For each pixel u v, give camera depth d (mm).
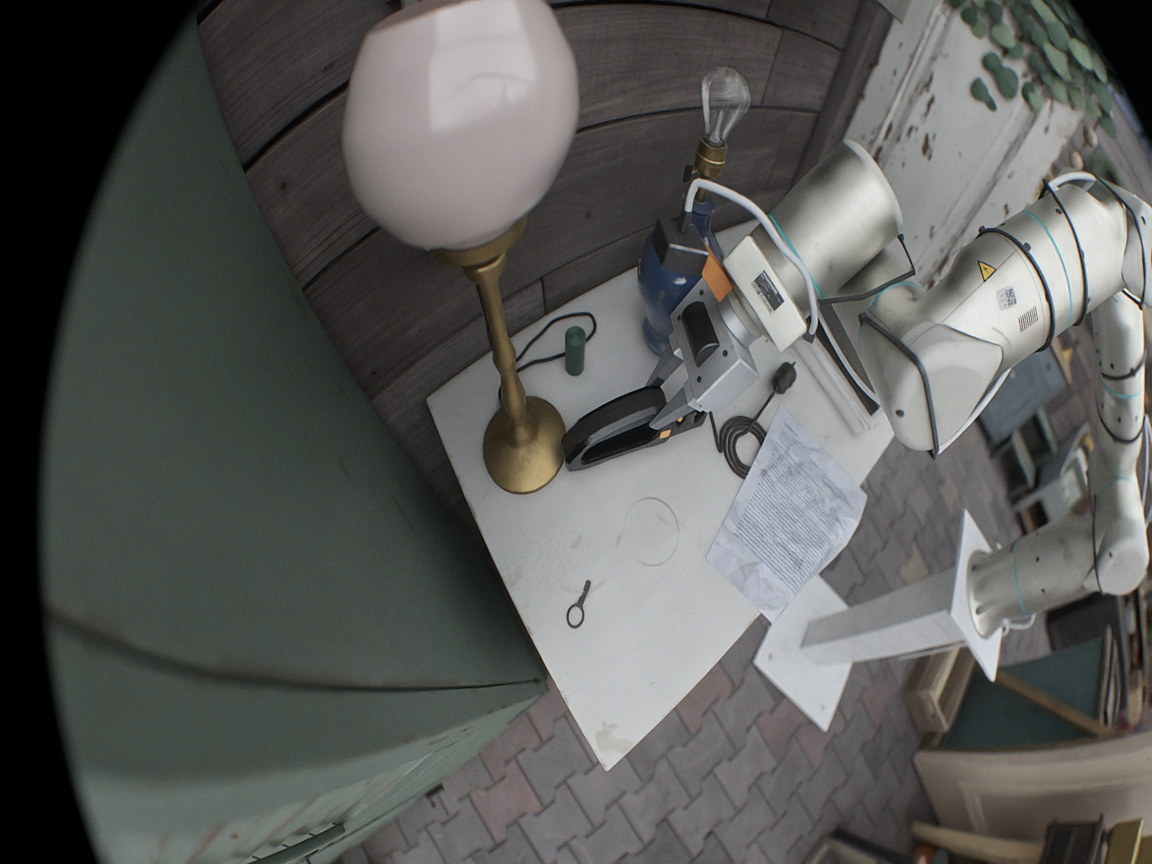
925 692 1090
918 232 559
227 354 108
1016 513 1652
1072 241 102
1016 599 419
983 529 1537
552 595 477
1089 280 101
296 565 141
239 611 84
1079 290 114
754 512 543
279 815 127
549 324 585
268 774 68
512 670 634
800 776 1105
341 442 275
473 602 599
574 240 518
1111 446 188
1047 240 125
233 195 109
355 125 105
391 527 338
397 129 110
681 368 598
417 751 226
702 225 412
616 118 384
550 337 584
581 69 301
